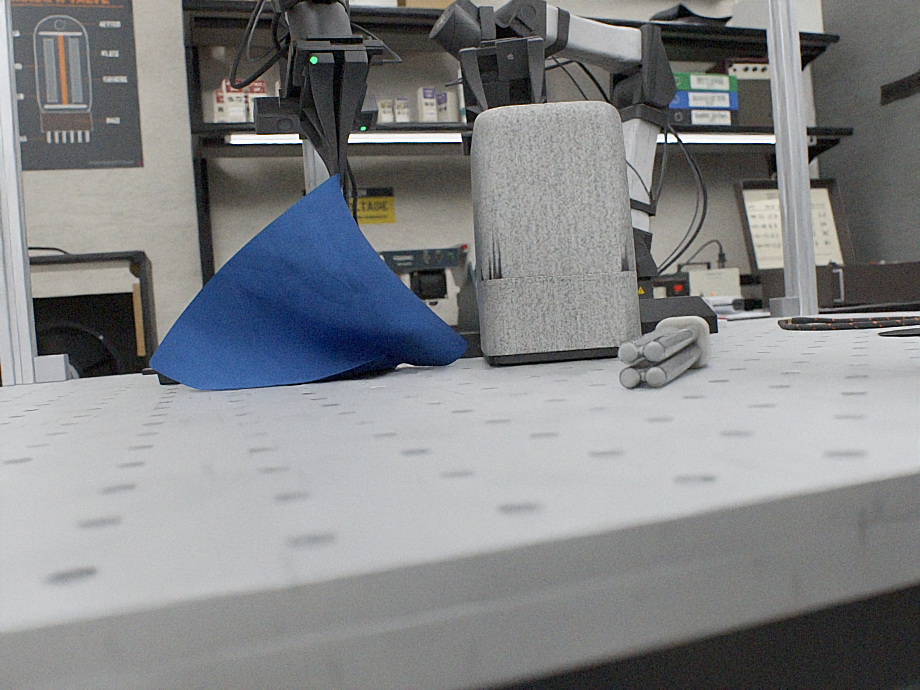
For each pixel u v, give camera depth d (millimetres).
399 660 163
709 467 227
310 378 730
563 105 702
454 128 2276
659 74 1220
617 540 177
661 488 207
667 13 2572
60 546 191
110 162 2347
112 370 2013
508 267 700
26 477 296
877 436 252
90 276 2336
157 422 460
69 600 150
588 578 175
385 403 472
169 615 148
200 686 151
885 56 2753
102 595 152
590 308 702
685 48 2740
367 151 2468
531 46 1008
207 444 352
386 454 292
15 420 536
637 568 179
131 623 146
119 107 2353
